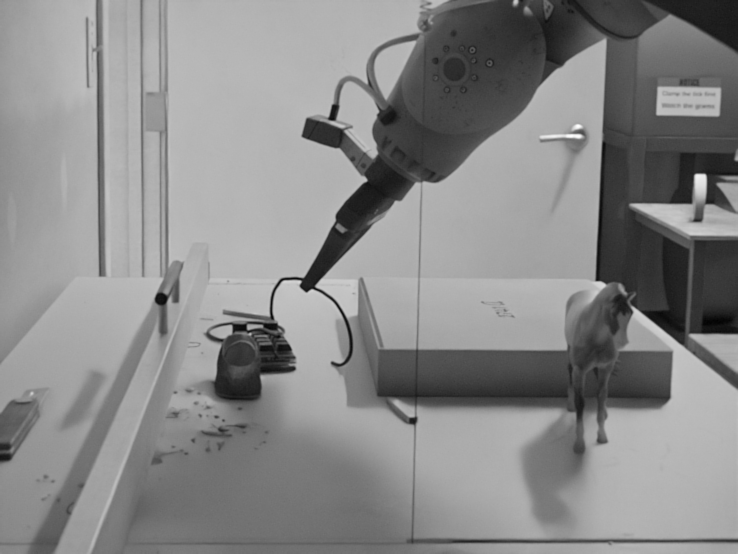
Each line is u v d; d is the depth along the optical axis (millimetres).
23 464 1187
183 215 3642
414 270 3755
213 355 1598
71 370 1515
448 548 1013
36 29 1853
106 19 2463
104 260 2495
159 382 1257
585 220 3801
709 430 1333
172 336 1404
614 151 4429
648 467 1214
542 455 1243
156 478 1157
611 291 1209
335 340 1689
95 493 925
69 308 1848
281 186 3667
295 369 1531
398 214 3724
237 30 3585
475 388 1435
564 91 3734
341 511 1087
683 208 3766
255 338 1564
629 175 3847
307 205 3685
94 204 2430
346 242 1485
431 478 1172
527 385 1438
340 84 1499
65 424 1309
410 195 3720
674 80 3809
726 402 1438
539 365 1435
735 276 3995
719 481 1180
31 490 1121
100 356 1582
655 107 3819
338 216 1454
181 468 1185
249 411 1367
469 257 3771
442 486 1152
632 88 3823
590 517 1085
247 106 3620
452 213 3744
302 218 3689
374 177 1480
